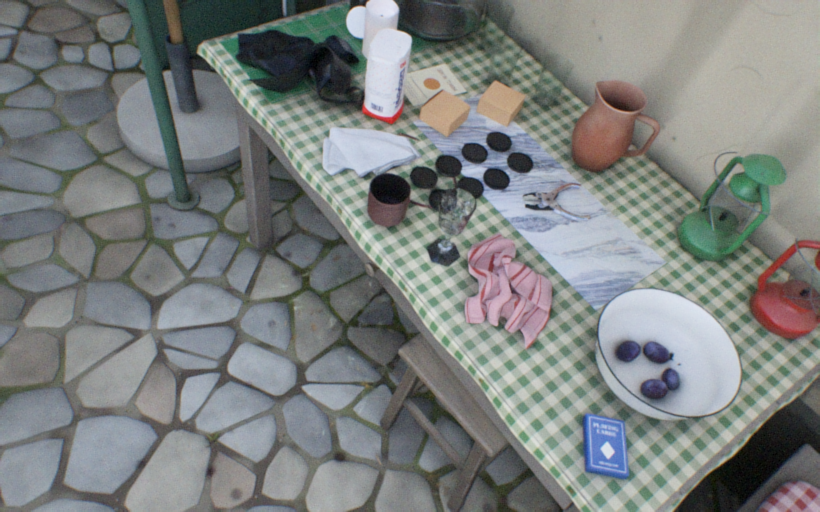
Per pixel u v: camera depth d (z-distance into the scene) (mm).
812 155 1357
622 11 1545
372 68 1422
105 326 1950
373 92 1468
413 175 1439
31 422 1772
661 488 1134
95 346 1907
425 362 1529
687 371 1249
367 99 1500
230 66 1552
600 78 1671
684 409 1194
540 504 1845
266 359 1958
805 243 1248
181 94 2284
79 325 1940
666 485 1138
